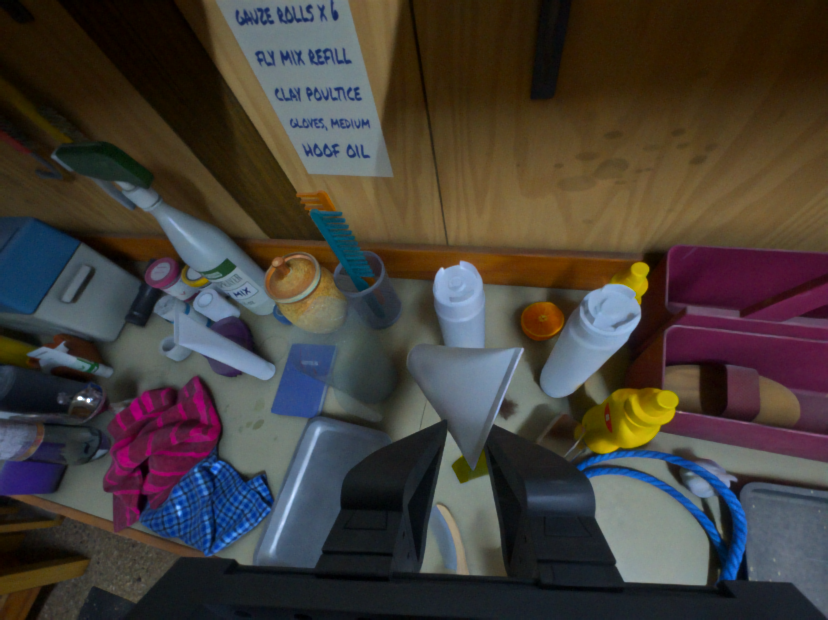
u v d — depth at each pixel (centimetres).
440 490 39.7
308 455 44.0
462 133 29.4
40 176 44.5
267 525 39.8
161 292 61.4
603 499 36.2
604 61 22.7
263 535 39.5
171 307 48.0
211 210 47.4
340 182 37.6
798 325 27.2
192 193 44.7
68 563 130.3
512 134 28.6
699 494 32.8
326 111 30.0
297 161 36.0
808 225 31.1
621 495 36.0
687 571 32.7
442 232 42.1
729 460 35.4
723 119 24.5
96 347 59.1
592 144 28.1
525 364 43.4
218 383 51.5
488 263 44.1
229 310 53.4
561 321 41.1
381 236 45.3
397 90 27.1
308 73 27.2
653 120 25.5
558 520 6.8
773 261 33.0
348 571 5.9
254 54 26.7
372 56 25.2
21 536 146.4
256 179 39.7
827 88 21.7
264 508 41.5
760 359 32.6
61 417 41.3
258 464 45.3
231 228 50.7
